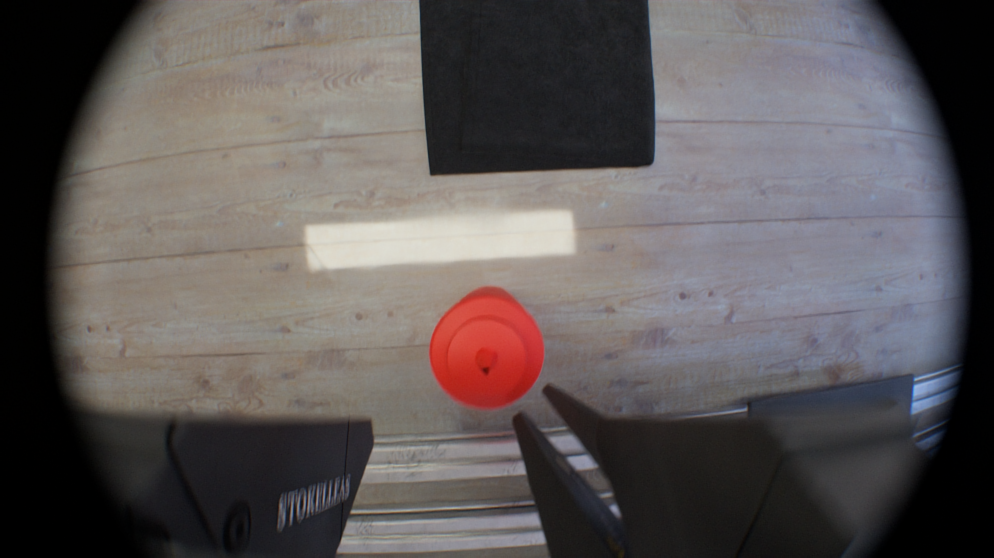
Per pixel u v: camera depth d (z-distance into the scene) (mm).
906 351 365
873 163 361
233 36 336
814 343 360
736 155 355
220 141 337
